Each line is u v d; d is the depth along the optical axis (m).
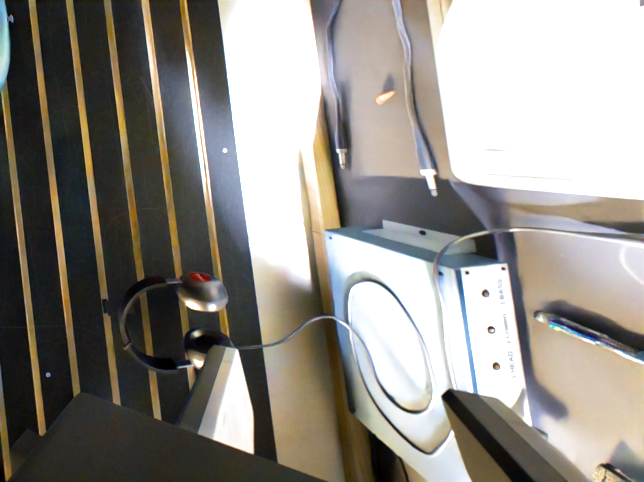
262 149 0.567
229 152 0.548
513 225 0.326
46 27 0.557
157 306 0.544
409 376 0.385
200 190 0.547
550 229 0.297
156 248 0.546
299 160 0.566
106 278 0.546
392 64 0.422
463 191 0.363
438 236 0.391
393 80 0.423
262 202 0.565
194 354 0.458
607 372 0.279
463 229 0.367
